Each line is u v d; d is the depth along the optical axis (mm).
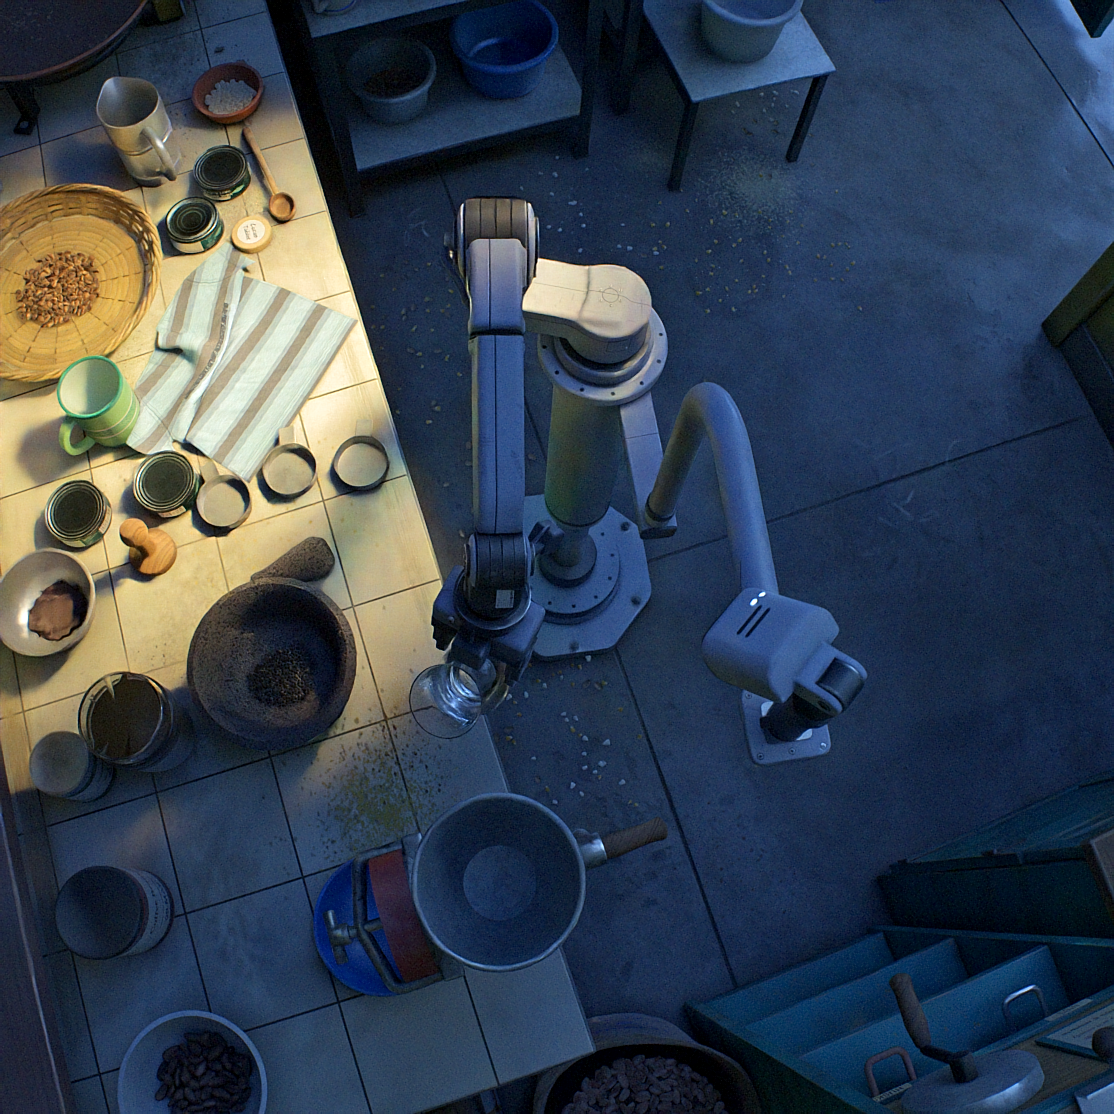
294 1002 1114
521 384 801
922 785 2049
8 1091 677
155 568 1260
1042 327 2410
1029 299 2441
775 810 2031
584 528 1732
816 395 2338
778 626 625
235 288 1396
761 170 2550
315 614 1164
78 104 1530
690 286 2428
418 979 940
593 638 2094
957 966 1531
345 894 1137
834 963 1840
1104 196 2559
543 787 2041
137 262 1426
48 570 1252
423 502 2236
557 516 1710
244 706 1162
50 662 1237
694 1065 1843
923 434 2311
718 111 2612
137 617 1258
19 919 718
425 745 1213
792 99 2633
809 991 1823
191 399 1336
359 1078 1088
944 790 2045
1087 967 1168
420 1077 1090
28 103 1486
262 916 1145
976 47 2724
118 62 1559
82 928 1023
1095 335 2266
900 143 2594
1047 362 2383
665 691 2108
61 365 1369
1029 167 2582
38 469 1322
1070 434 2320
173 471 1291
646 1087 1460
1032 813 1830
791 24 2277
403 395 2320
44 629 1233
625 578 2137
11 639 1198
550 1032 1109
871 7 2762
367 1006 1114
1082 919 1259
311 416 1351
